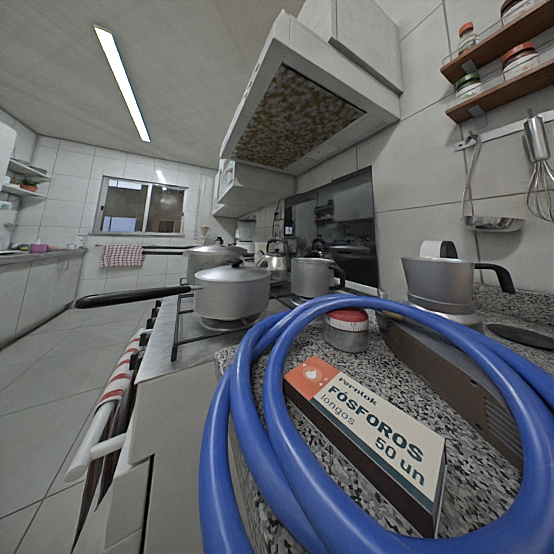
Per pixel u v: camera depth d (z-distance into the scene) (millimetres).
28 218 1815
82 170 2054
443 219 454
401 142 565
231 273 372
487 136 397
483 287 369
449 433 128
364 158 682
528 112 325
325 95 484
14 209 1747
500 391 120
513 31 346
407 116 557
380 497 95
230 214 1992
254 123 609
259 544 86
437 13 511
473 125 421
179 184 2532
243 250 616
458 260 278
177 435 230
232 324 364
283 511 84
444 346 170
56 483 552
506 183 369
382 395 159
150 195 2396
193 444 237
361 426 118
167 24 909
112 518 197
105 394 329
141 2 826
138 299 260
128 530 201
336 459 112
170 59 1088
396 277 539
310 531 78
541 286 322
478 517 89
